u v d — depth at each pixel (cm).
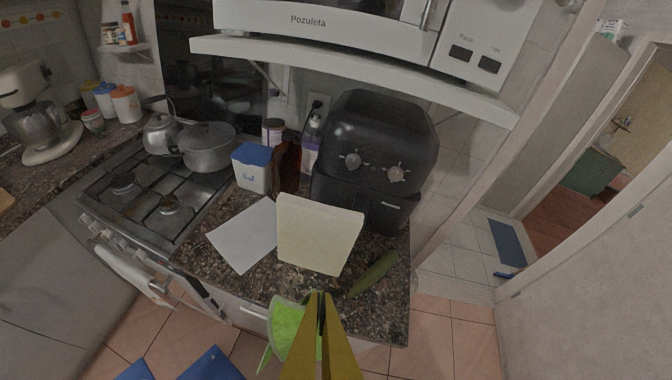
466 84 32.7
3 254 35.5
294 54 27.6
